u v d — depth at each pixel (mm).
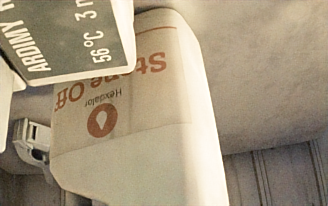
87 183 177
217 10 225
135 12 220
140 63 195
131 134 176
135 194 160
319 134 501
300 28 247
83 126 195
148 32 204
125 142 176
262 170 527
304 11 228
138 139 173
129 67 154
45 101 315
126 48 141
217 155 192
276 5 222
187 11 223
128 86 191
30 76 149
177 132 167
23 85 157
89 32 127
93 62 145
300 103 380
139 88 187
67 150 193
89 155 184
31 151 406
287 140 503
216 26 241
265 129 444
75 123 199
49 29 122
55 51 135
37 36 124
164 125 171
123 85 193
